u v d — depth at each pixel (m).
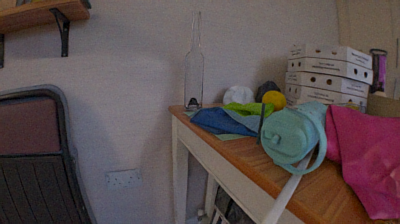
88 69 0.429
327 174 0.159
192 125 0.357
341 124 0.171
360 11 0.723
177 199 0.610
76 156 0.439
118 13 0.415
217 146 0.262
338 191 0.124
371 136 0.128
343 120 0.170
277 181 0.158
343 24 0.933
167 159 0.628
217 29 0.563
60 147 0.367
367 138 0.132
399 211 0.054
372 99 0.225
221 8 0.543
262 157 0.214
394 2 0.410
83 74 0.426
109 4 0.393
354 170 0.135
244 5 0.576
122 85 0.488
